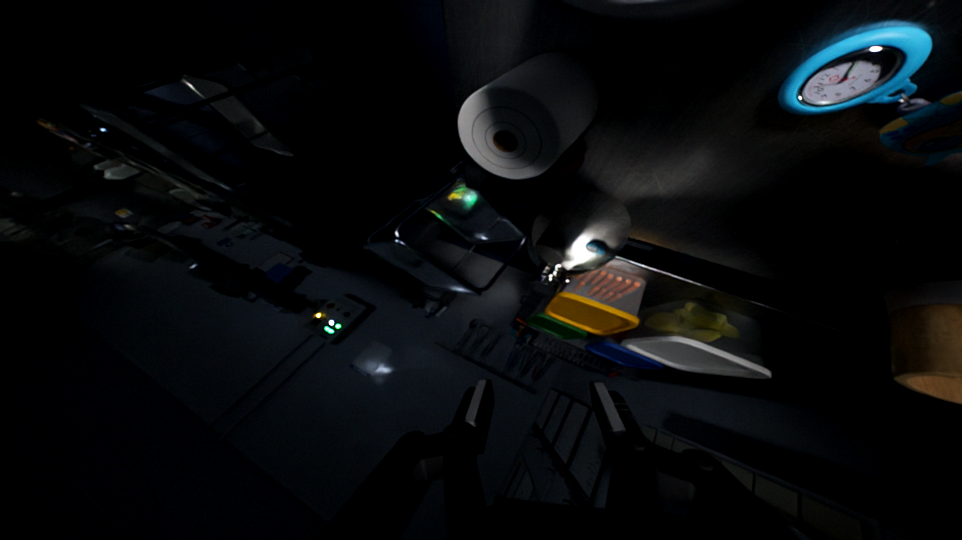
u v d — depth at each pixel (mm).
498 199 1716
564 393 1506
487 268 2452
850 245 203
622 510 70
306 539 1313
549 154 167
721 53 140
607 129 205
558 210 246
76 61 625
